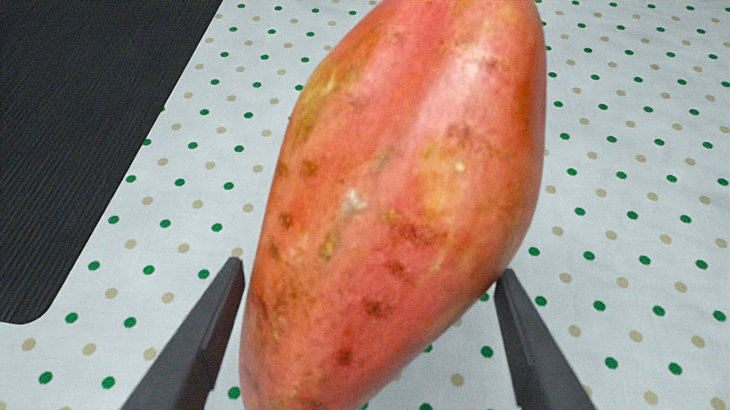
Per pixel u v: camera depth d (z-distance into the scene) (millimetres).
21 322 357
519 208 155
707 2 585
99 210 410
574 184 436
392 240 151
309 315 165
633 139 465
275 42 539
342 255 156
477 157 145
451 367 346
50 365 344
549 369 142
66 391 335
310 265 162
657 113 484
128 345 352
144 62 512
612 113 484
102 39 531
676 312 370
